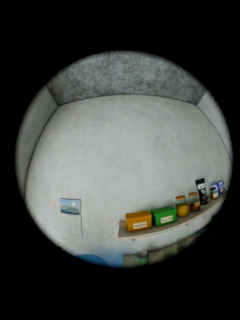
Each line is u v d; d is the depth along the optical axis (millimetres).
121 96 1113
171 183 564
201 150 699
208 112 961
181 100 1183
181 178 578
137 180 577
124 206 502
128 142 719
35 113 631
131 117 870
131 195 533
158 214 346
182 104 1120
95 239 395
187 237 363
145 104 1011
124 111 921
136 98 1087
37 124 711
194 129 837
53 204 476
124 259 296
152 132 775
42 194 499
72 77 713
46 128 845
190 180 568
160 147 700
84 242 375
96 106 986
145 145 707
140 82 946
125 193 539
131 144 710
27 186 507
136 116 880
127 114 895
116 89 1048
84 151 678
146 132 773
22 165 505
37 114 672
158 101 1078
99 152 674
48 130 823
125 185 562
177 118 905
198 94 946
